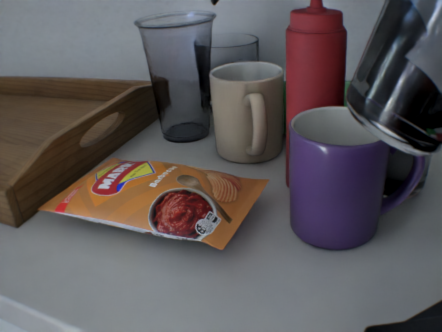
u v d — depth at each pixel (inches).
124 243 15.09
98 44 30.66
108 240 15.28
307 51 14.37
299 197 13.85
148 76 30.36
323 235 13.81
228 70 20.14
